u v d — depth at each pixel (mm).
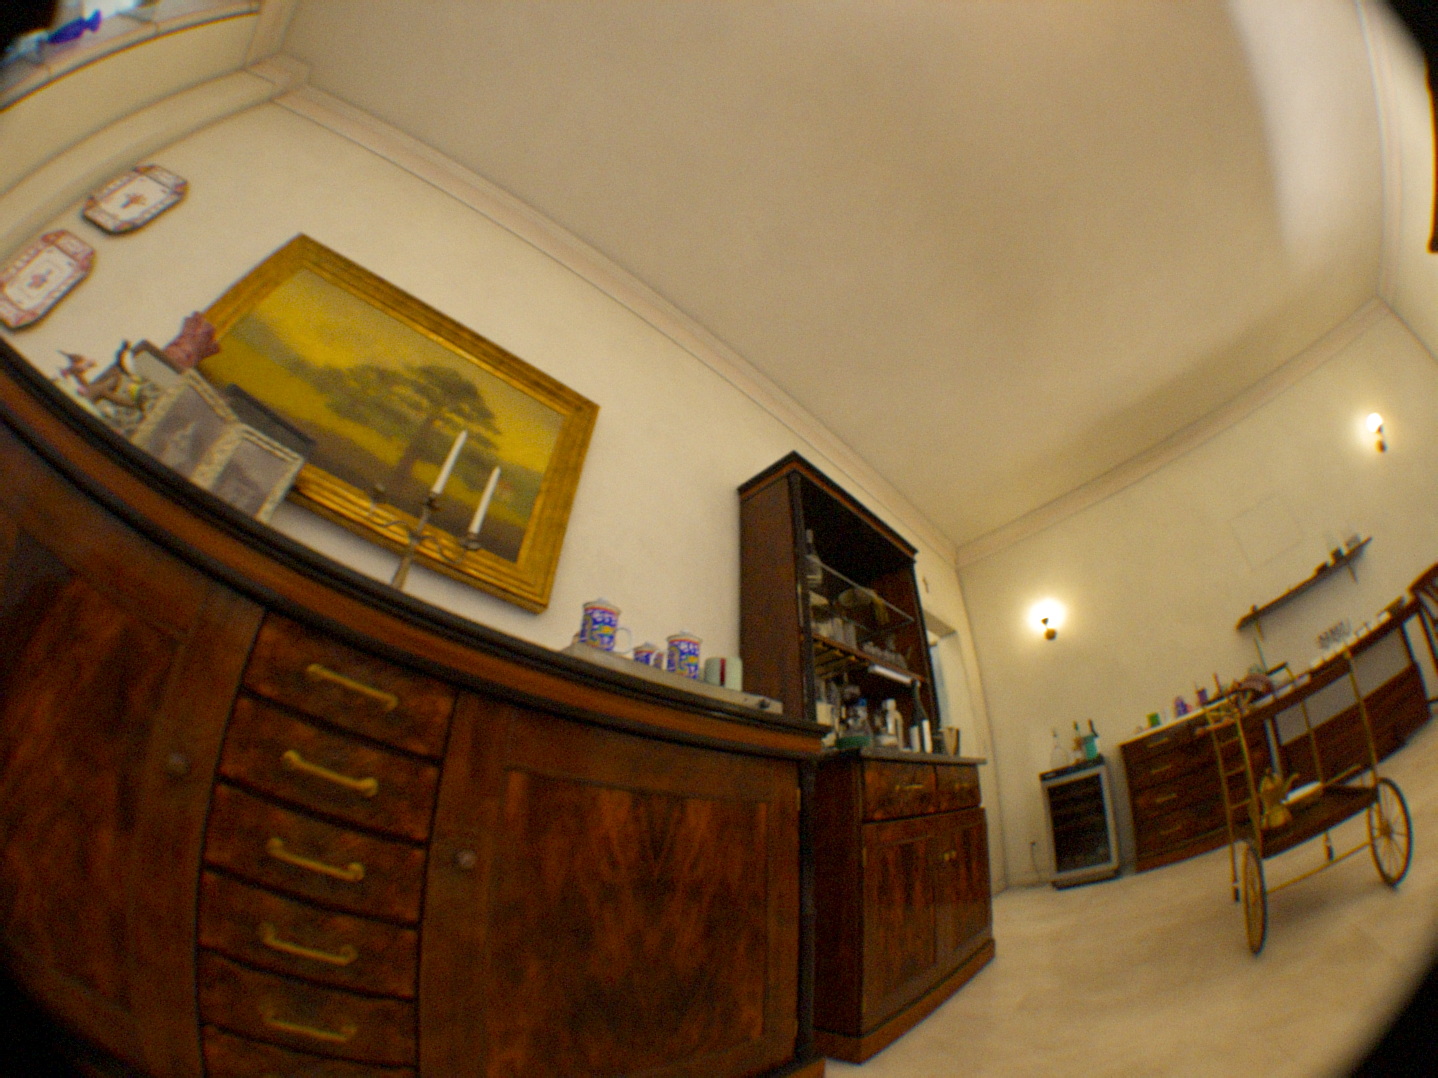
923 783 1316
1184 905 834
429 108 1382
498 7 1056
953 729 1730
